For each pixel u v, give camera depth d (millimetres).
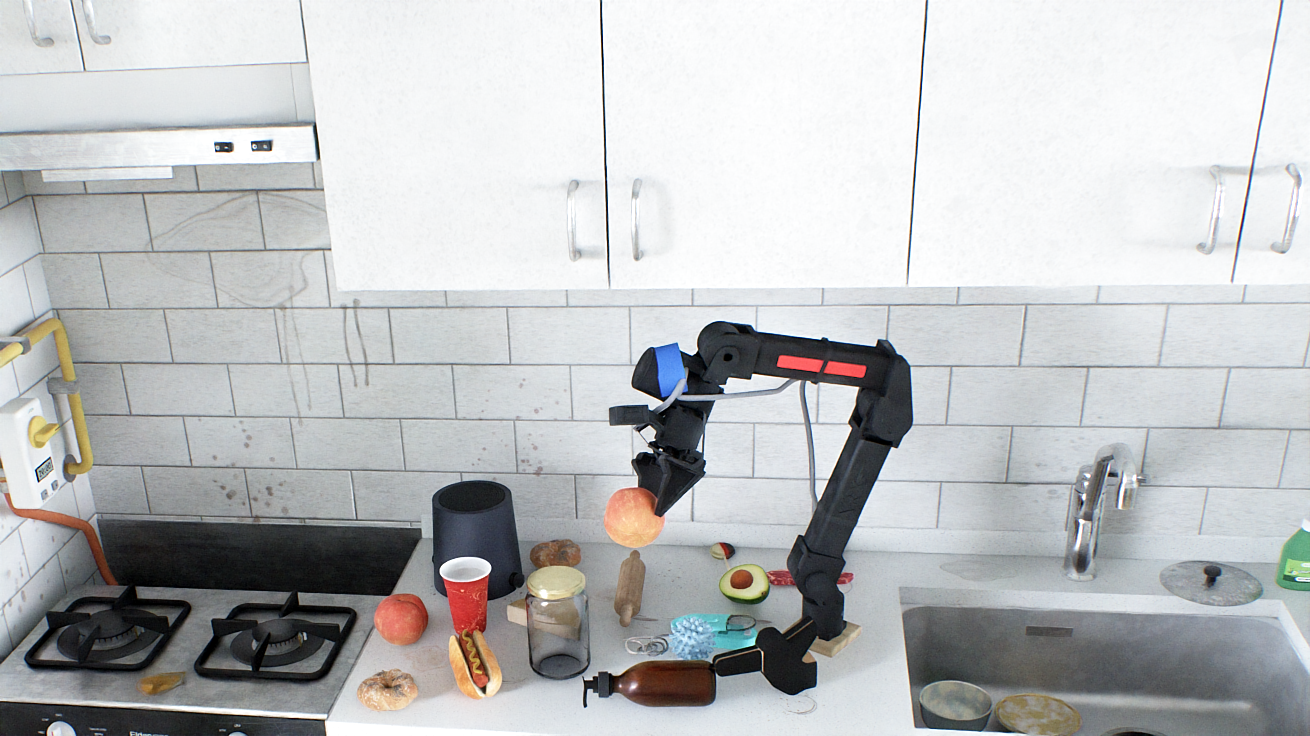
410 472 2498
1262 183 1716
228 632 2332
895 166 1791
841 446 2317
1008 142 1751
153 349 2484
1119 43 1676
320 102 1897
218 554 2656
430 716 2039
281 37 1867
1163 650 2236
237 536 2628
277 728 2153
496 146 1878
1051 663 2284
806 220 1844
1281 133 1687
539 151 1870
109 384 2534
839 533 2043
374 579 2613
